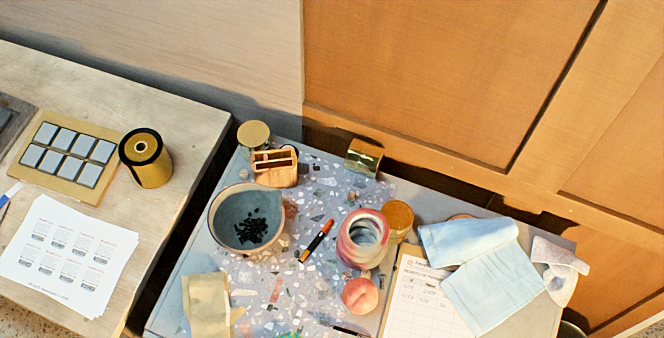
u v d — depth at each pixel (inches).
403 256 55.50
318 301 53.60
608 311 72.10
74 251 55.42
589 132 44.40
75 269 54.63
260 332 52.31
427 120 52.95
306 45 50.22
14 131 60.57
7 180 58.84
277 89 56.65
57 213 57.15
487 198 60.41
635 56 35.98
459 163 55.64
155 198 58.05
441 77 47.12
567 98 42.25
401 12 42.51
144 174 55.73
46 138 60.00
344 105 55.99
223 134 62.31
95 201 57.07
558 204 54.80
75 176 58.22
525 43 40.20
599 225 54.94
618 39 35.45
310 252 55.22
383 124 56.24
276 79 55.22
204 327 50.82
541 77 42.44
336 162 59.96
